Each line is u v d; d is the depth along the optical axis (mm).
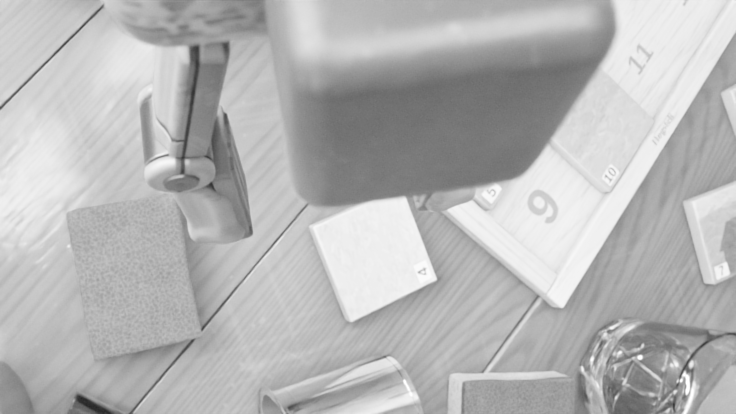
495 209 501
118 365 428
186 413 440
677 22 552
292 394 413
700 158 563
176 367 438
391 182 66
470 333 500
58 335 418
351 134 55
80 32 424
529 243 509
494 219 501
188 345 443
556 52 50
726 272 555
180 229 417
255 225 454
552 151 516
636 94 539
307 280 464
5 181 411
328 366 468
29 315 413
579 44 50
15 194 412
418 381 487
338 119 53
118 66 430
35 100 416
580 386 527
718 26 554
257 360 454
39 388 415
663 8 548
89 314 401
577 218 522
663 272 551
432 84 51
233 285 450
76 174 422
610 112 519
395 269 471
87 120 424
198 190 139
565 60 51
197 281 443
